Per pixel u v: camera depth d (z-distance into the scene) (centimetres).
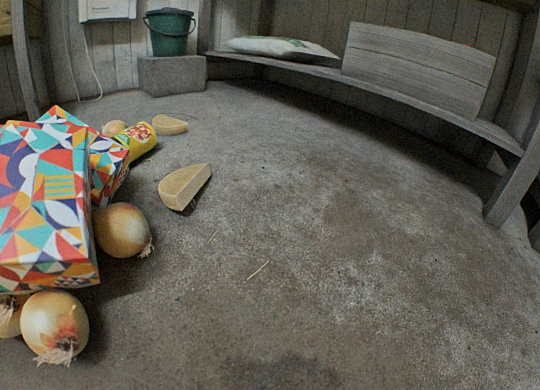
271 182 44.7
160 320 18.6
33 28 46.6
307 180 46.7
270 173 47.6
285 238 32.0
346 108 112.0
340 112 102.1
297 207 38.6
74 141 19.4
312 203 40.0
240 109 86.6
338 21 105.8
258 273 26.1
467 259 27.3
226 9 124.5
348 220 36.5
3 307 8.8
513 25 41.7
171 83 96.0
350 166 54.3
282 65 76.4
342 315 21.2
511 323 14.4
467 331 16.1
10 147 13.4
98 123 62.8
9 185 11.7
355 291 24.2
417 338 17.2
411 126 94.1
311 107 102.5
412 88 51.8
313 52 87.3
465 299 20.5
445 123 80.0
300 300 23.1
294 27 129.7
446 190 48.2
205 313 20.4
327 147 63.1
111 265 23.0
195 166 41.2
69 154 18.1
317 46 94.7
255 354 16.9
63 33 69.3
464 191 48.5
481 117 62.2
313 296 23.6
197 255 27.4
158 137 57.4
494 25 48.4
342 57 112.3
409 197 44.1
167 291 21.9
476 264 26.0
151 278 22.9
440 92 46.0
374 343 17.6
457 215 38.7
